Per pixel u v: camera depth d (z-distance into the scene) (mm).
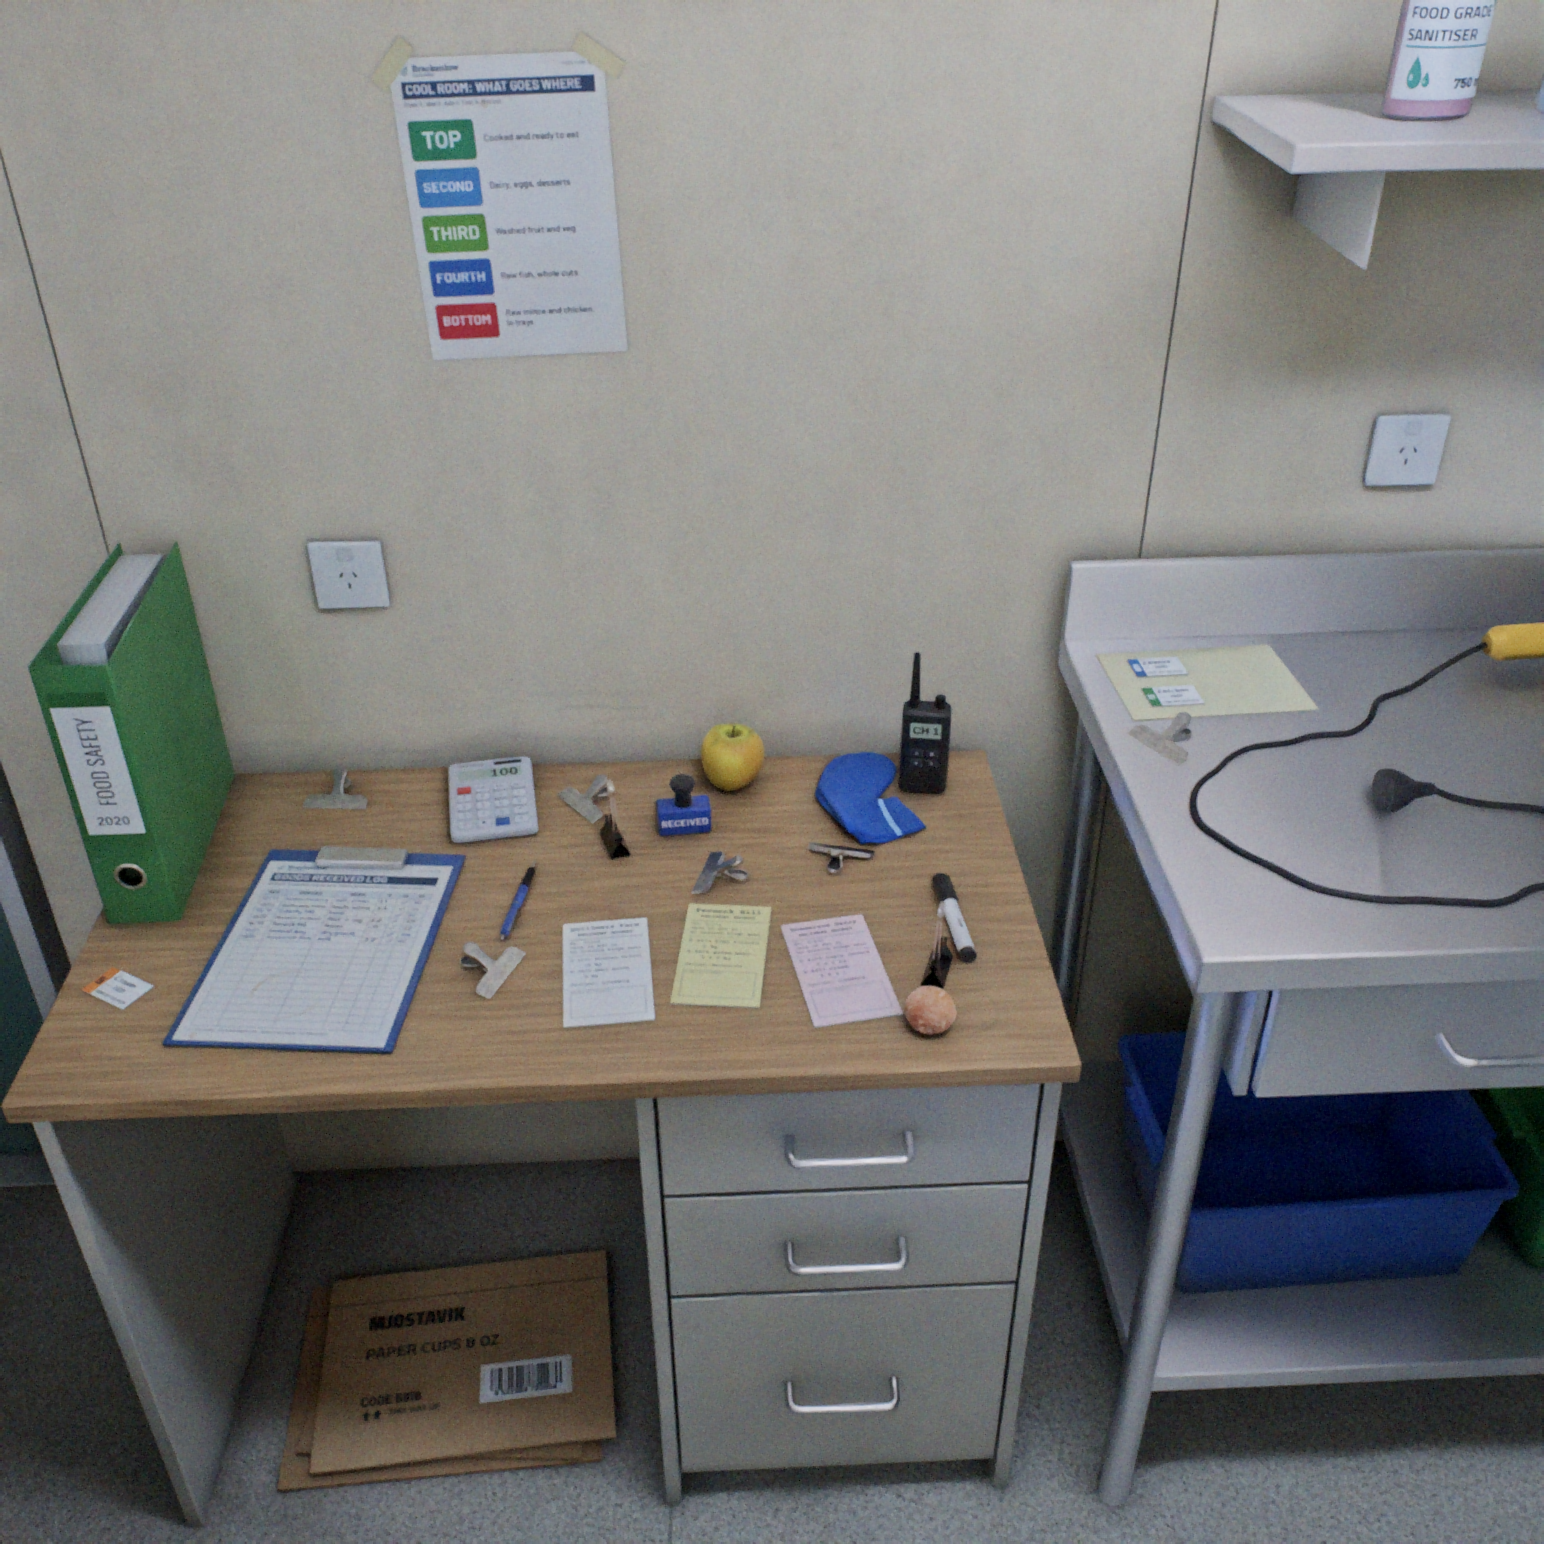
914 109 1516
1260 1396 1975
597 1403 1952
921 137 1531
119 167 1513
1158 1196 1567
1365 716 1669
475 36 1463
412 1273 2124
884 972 1559
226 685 1841
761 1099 1484
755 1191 1566
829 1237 1600
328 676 1841
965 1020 1501
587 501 1731
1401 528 1794
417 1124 2264
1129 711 1679
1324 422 1717
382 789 1853
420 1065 1456
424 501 1722
